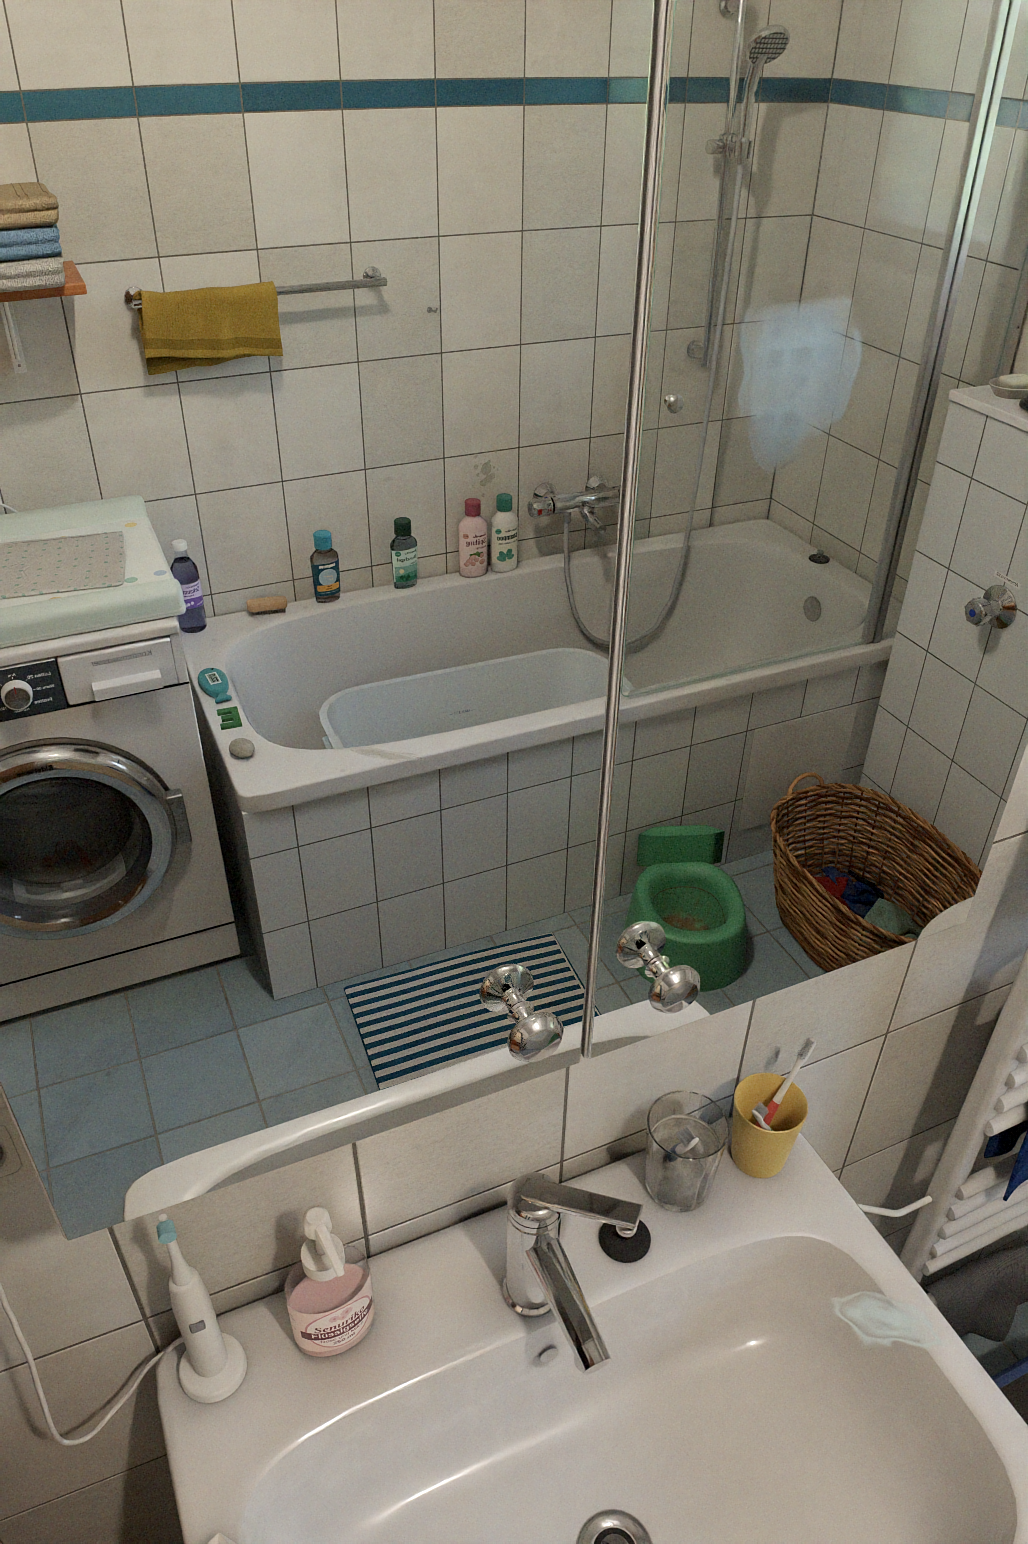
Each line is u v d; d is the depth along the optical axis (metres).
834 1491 0.946
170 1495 1.107
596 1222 1.017
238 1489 0.825
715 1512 0.937
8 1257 0.811
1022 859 1.111
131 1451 1.030
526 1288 0.920
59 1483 1.010
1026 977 1.075
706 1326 1.043
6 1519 1.009
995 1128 1.194
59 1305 0.866
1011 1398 1.470
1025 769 1.021
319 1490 0.895
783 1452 0.975
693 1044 1.040
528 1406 0.982
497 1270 0.977
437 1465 0.952
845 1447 0.972
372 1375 0.898
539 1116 0.998
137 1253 0.870
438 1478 0.949
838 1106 1.241
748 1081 1.053
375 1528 0.917
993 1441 0.860
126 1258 0.868
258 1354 0.911
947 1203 1.287
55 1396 0.931
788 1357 1.037
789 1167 1.067
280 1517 0.865
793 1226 1.016
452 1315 0.942
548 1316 0.943
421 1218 1.011
